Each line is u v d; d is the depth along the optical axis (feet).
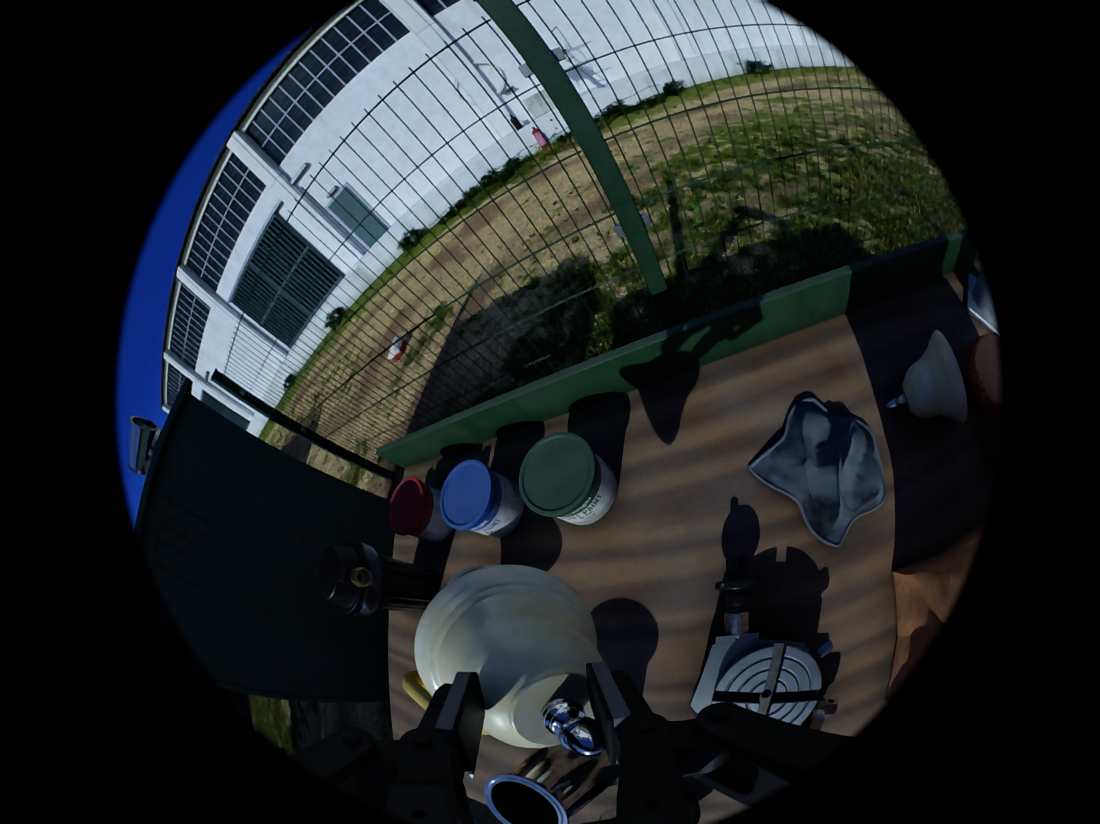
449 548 1.514
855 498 0.673
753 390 1.127
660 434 1.261
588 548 1.170
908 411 0.685
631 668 0.834
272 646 1.160
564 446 1.154
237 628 0.975
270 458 1.841
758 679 0.492
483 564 1.365
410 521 1.383
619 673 0.262
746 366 1.190
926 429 0.605
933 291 0.698
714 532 0.961
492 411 1.520
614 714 0.179
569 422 1.535
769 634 0.635
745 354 1.217
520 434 1.659
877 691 0.293
